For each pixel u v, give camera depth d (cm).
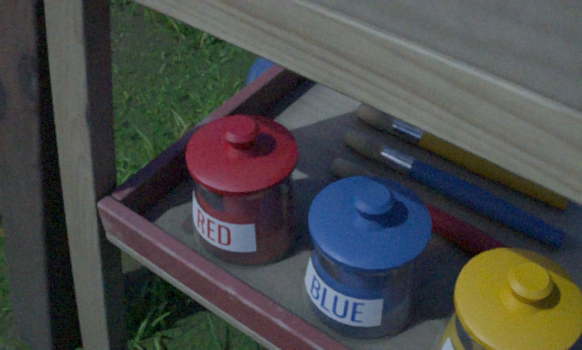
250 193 40.3
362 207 36.6
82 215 47.5
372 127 55.4
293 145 42.7
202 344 72.3
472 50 24.8
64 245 62.4
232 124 41.1
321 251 37.3
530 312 33.6
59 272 63.5
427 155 53.1
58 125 44.1
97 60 40.0
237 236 43.1
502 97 24.5
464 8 24.3
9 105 54.7
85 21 37.8
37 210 58.2
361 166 50.4
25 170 56.9
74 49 39.3
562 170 24.3
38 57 50.3
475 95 25.1
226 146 42.0
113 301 52.6
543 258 36.3
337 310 39.8
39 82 51.5
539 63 23.4
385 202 36.7
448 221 46.3
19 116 54.3
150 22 116.9
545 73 23.5
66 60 40.3
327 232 37.6
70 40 39.1
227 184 40.2
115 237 46.7
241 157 41.5
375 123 54.6
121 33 114.5
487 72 24.7
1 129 56.9
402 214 38.5
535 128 24.2
